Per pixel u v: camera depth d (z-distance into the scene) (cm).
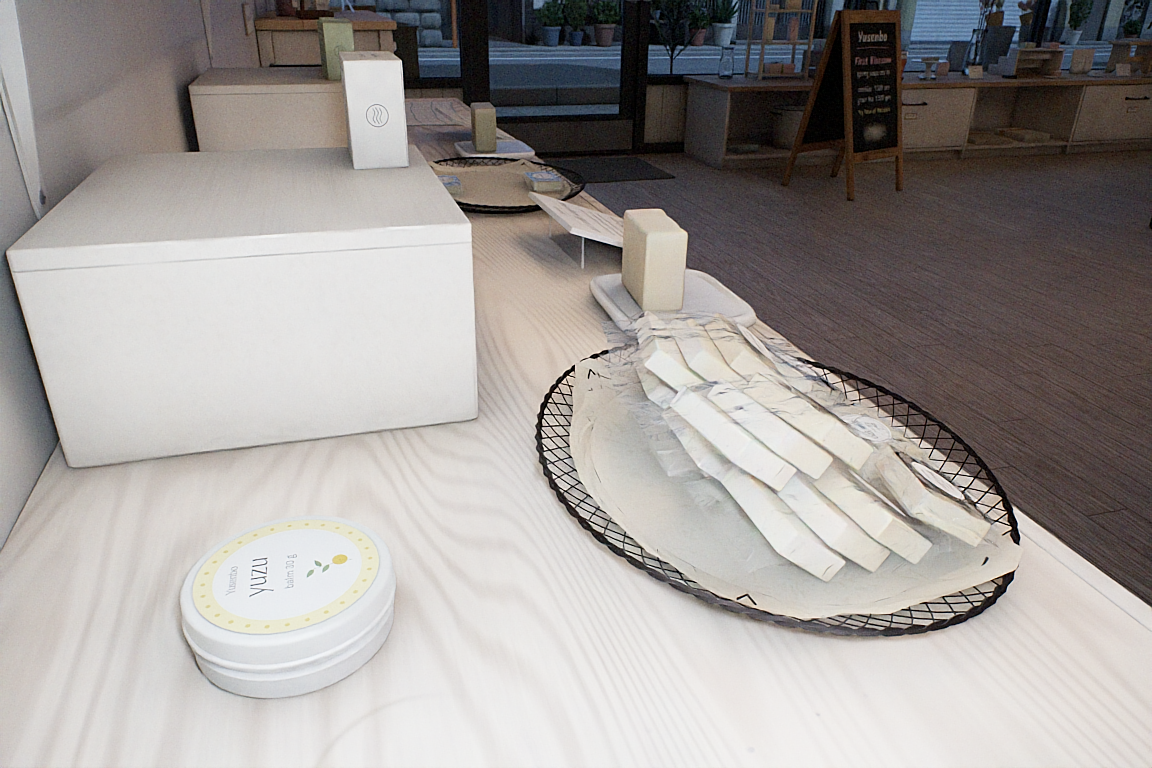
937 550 33.1
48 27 47.0
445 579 31.6
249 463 39.1
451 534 34.2
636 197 402.3
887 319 256.6
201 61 111.5
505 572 32.1
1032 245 334.8
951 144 499.8
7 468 34.7
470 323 40.6
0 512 33.6
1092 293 281.8
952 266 307.5
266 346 38.2
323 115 92.9
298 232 36.7
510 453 40.2
